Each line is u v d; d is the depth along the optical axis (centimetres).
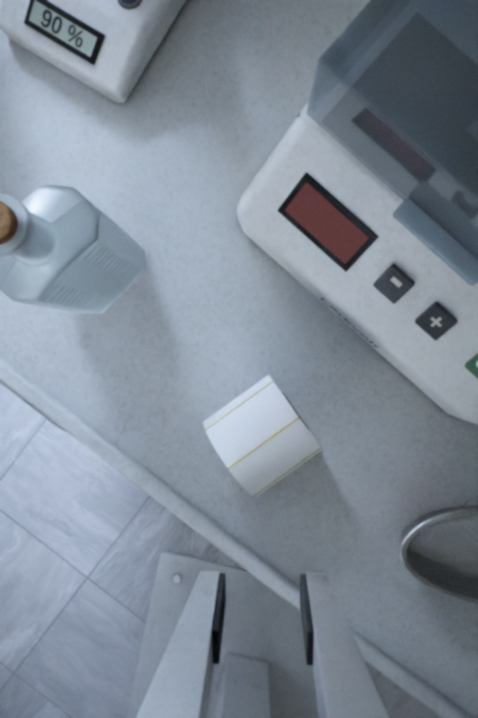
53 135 40.8
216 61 40.3
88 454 130.8
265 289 40.7
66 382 41.4
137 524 131.0
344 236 33.8
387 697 130.8
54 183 40.9
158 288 41.0
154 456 41.4
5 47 40.7
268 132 40.3
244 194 36.1
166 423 41.3
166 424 41.3
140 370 41.2
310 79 40.1
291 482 41.2
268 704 114.4
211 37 40.2
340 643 16.0
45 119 40.8
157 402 41.2
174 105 40.5
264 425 35.0
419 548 40.9
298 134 32.5
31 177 40.9
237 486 41.3
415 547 40.9
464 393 35.4
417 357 35.6
